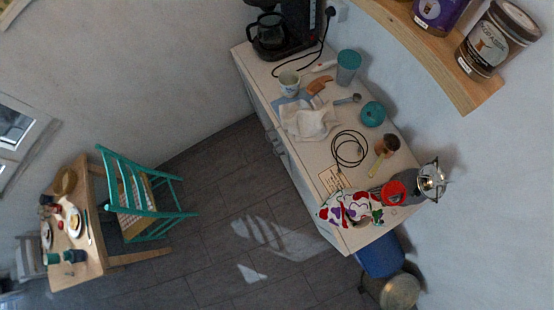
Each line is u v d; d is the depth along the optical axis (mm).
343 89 702
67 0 302
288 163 957
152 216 952
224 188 1492
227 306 1246
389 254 842
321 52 730
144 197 947
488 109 260
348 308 1137
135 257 991
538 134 164
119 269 1340
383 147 567
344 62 574
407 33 255
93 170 963
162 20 586
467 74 208
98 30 460
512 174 242
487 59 161
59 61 440
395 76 514
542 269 174
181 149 1515
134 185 1099
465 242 448
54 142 703
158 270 1378
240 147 1563
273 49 743
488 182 318
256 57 796
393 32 283
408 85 480
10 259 1243
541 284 173
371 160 620
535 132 169
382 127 644
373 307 1107
